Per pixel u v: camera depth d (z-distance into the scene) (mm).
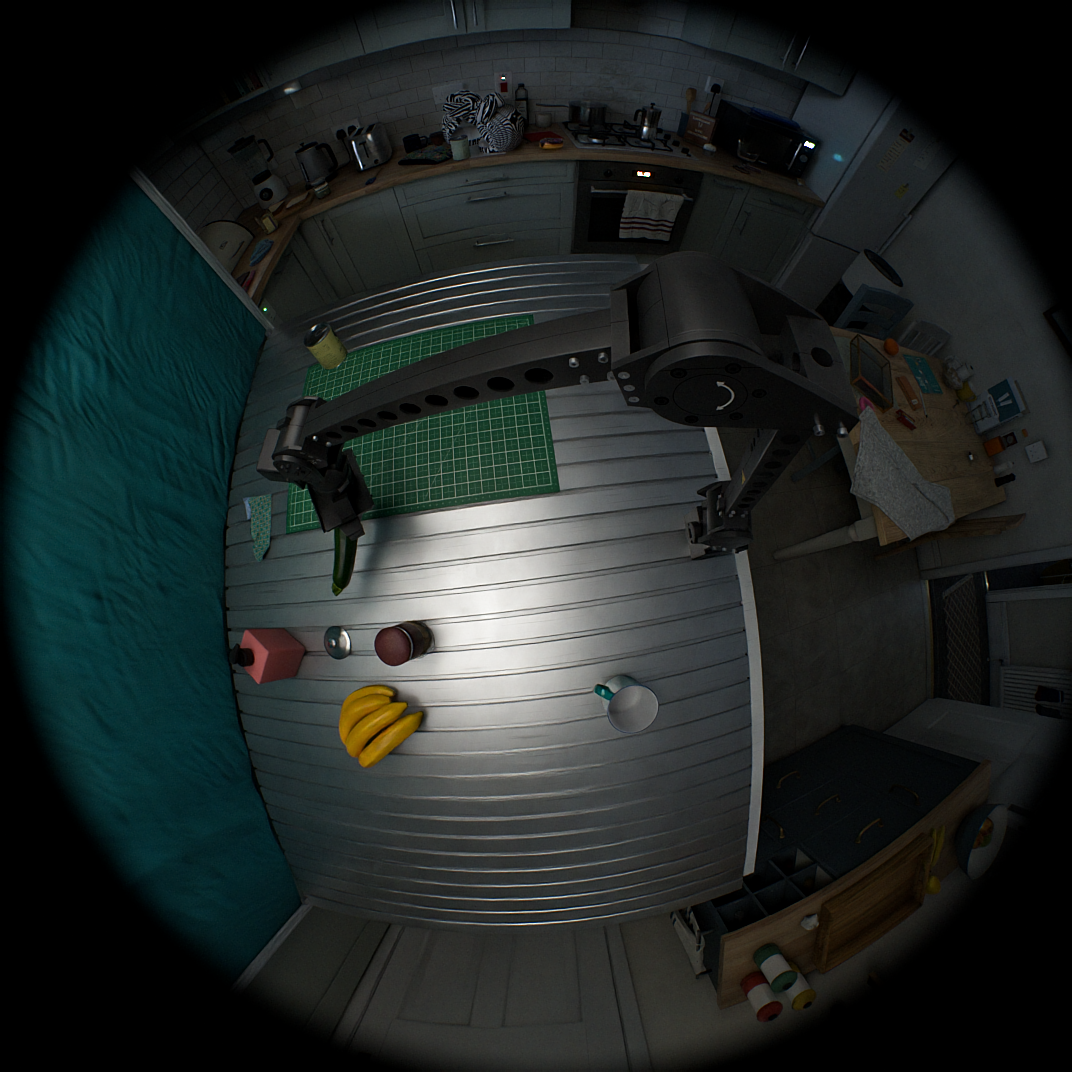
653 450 691
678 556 651
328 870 487
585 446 690
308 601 625
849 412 146
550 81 759
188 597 500
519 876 515
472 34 503
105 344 248
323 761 556
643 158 912
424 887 497
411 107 777
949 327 901
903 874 388
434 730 595
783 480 1569
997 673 1235
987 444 828
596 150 900
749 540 484
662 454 692
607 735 587
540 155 893
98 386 253
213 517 610
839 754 1056
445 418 697
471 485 670
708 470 685
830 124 640
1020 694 985
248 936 263
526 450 684
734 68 609
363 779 554
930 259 828
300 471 332
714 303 138
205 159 571
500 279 790
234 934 241
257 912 316
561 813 559
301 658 595
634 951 636
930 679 1337
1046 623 892
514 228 1327
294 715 574
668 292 150
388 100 707
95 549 266
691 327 139
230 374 636
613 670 611
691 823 549
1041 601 942
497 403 704
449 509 676
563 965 614
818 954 340
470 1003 452
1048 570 1397
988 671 1312
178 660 429
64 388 194
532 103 876
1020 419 661
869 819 587
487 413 699
